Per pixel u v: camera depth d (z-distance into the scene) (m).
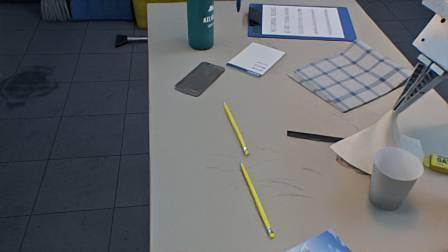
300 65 1.162
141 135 2.045
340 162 0.879
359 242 0.733
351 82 1.093
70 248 1.571
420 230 0.757
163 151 0.891
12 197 1.747
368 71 1.127
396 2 3.253
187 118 0.977
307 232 0.745
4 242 1.590
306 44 1.251
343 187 0.827
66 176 1.836
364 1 3.264
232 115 0.989
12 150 1.951
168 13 1.383
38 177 1.829
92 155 1.935
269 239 0.732
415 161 0.764
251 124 0.966
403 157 0.781
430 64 0.815
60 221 1.660
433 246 0.733
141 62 2.544
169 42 1.241
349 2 1.474
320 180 0.839
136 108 2.205
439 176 0.857
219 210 0.776
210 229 0.745
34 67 2.467
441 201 0.808
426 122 0.985
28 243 1.586
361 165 0.857
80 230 1.629
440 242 0.740
